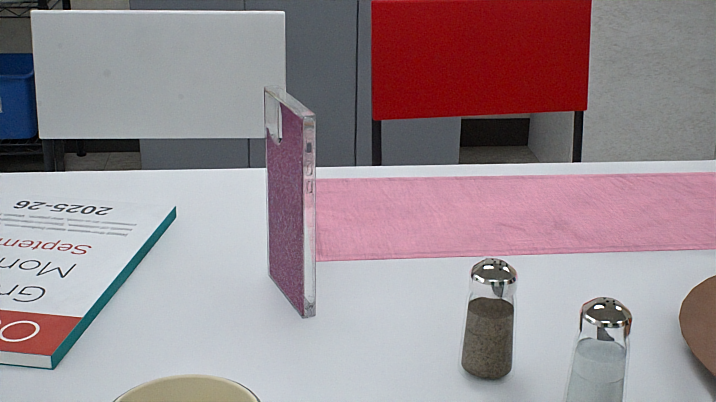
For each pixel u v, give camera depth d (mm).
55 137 1565
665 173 1075
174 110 1567
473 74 1697
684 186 1040
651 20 2755
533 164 1096
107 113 1561
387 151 2894
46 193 994
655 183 1046
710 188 1036
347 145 2875
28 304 756
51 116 1557
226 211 959
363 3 2715
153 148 2822
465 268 853
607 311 612
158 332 744
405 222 940
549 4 1696
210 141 2830
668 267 862
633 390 682
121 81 1551
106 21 1528
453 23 1669
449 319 770
